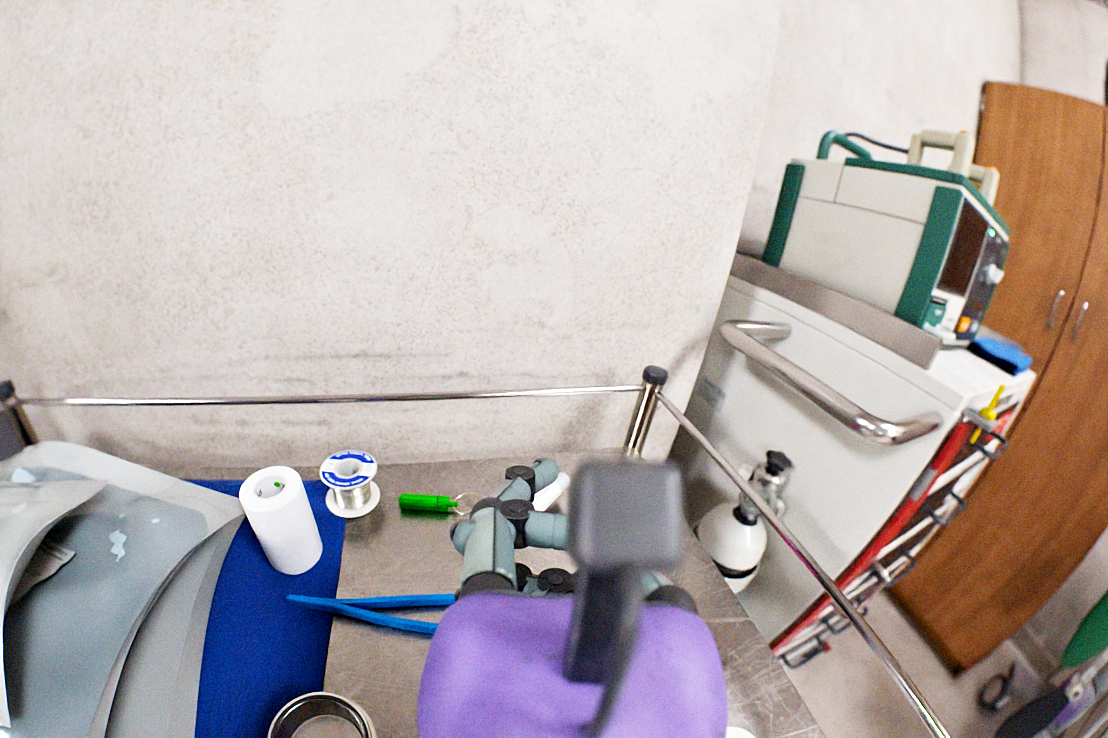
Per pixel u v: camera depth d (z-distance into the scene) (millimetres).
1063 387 452
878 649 135
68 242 236
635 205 362
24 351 259
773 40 293
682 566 281
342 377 383
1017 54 470
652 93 308
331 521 288
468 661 81
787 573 438
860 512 342
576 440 501
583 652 66
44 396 290
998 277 293
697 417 658
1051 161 392
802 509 427
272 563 231
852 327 362
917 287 290
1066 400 441
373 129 279
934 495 373
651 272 403
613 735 59
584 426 492
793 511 441
